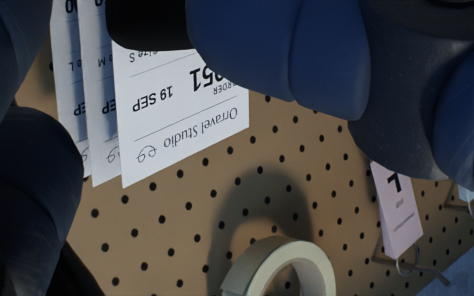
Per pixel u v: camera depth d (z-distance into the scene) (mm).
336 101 84
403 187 668
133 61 407
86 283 262
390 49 77
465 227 816
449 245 795
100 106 431
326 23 81
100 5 414
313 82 83
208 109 461
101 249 524
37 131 85
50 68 502
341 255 682
